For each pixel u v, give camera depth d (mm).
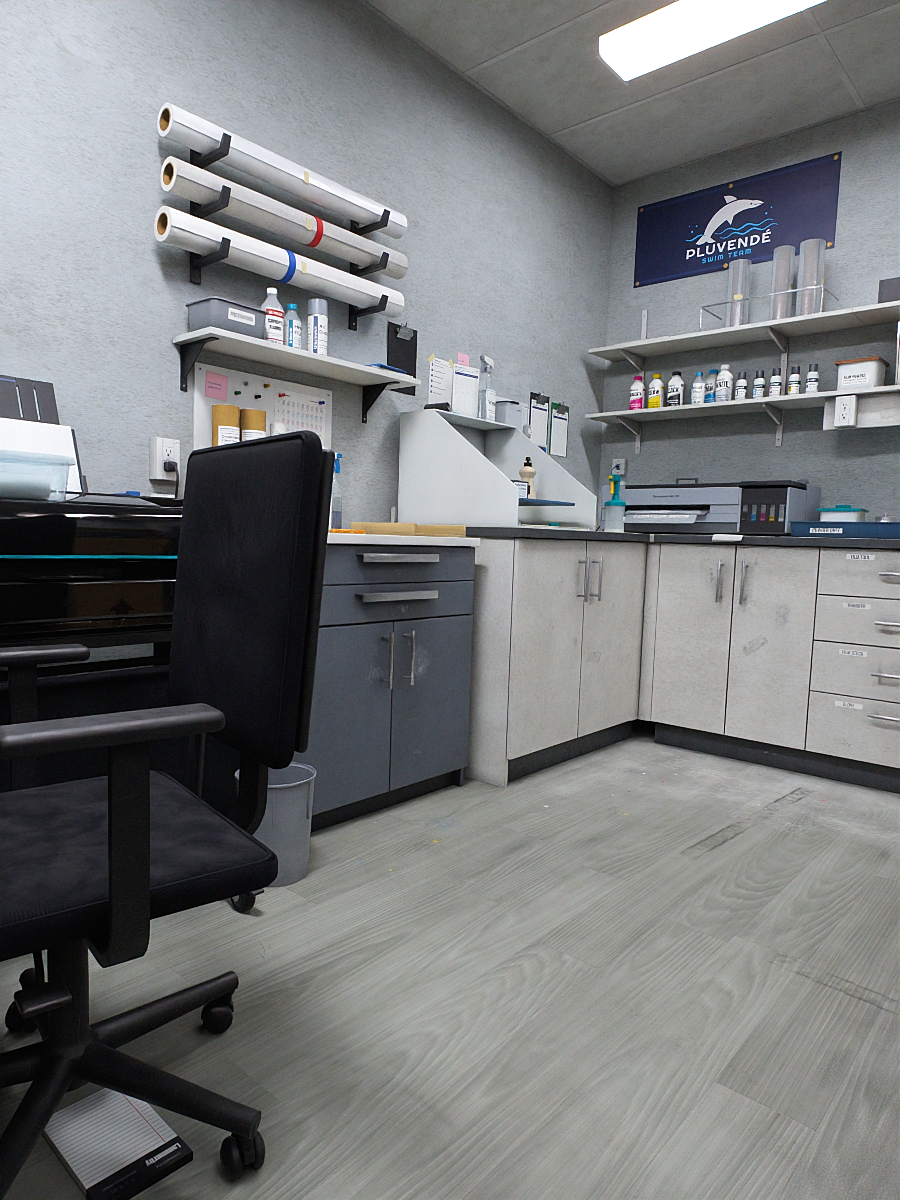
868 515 3313
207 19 2271
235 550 1141
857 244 3292
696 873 2032
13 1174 915
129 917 848
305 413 2641
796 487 3185
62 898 872
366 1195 1009
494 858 2088
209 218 2328
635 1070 1264
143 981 1471
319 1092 1193
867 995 1498
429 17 2753
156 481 2271
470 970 1543
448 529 2605
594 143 3587
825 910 1846
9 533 1376
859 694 2775
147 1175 1014
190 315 2243
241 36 2358
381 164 2820
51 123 1978
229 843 1036
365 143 2756
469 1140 1107
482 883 1934
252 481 1119
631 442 4025
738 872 2046
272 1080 1216
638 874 2015
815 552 2850
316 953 1588
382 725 2340
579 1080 1237
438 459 2818
